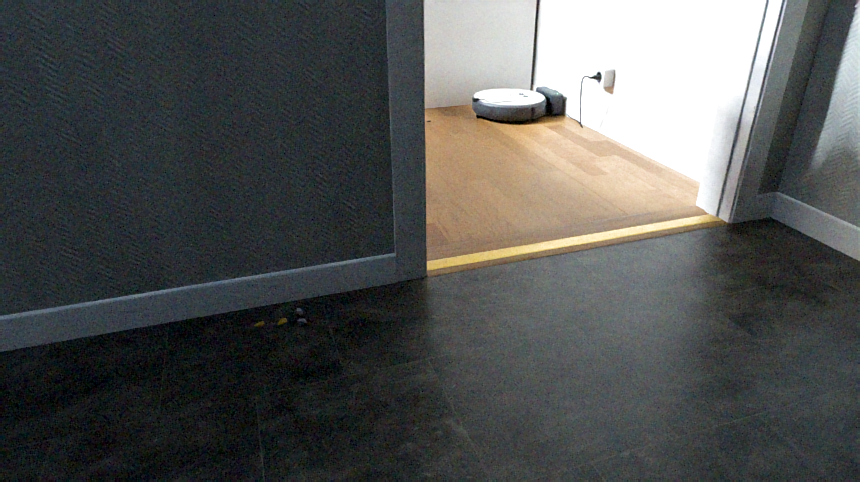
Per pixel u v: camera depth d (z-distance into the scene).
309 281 1.260
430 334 1.156
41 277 1.090
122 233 1.101
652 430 0.927
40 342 1.133
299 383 1.032
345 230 1.244
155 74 1.005
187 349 1.119
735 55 1.484
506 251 1.447
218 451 0.896
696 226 1.569
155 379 1.044
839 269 1.369
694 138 1.866
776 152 1.539
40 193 1.028
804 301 1.251
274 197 1.164
